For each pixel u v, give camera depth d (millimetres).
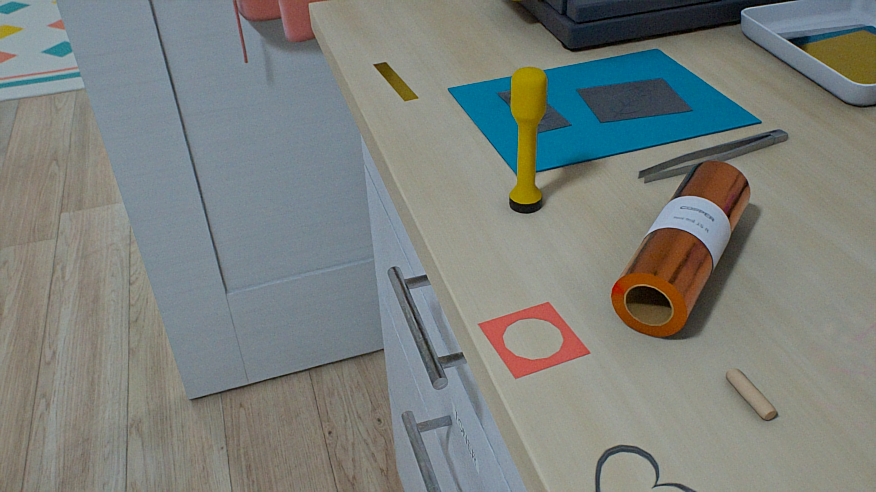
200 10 1208
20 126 2615
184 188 1353
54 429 1587
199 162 1345
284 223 1465
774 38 696
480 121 633
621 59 714
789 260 483
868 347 423
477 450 685
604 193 548
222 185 1382
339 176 1447
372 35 786
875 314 443
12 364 1738
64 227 2145
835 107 631
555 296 465
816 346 425
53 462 1523
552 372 417
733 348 426
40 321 1846
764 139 585
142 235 1377
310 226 1487
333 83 1342
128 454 1529
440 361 586
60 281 1961
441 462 884
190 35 1224
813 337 431
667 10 735
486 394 435
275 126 1352
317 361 1670
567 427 388
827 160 570
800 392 400
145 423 1589
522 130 502
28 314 1867
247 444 1536
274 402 1618
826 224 510
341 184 1458
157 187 1336
